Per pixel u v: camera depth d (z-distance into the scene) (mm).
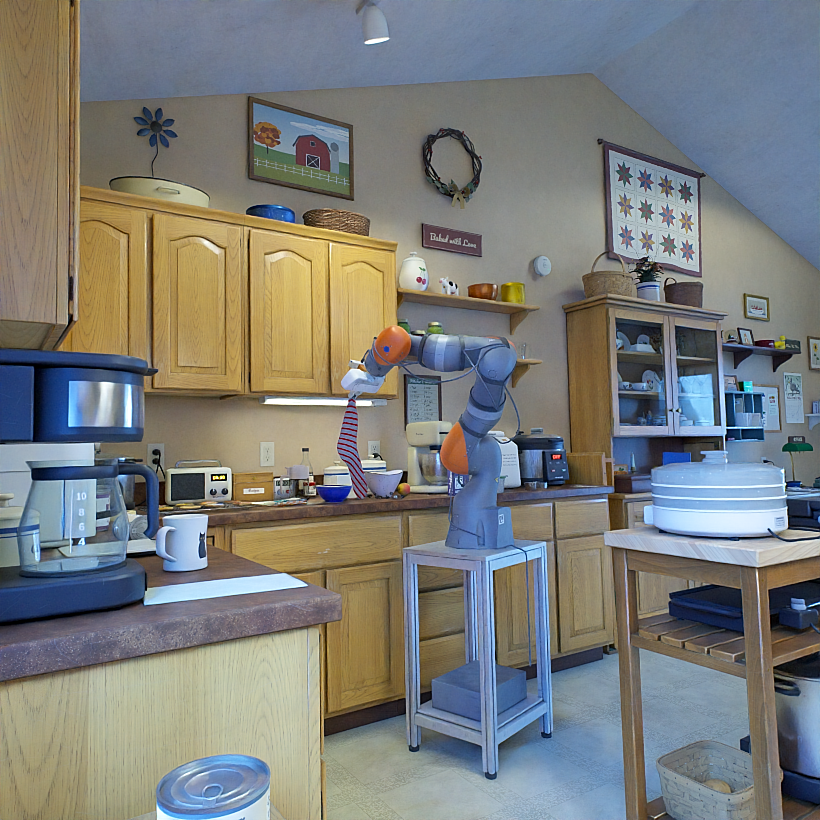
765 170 5029
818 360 5942
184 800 602
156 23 2384
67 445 1540
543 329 4150
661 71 4397
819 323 6017
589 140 4497
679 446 4778
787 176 5032
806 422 5783
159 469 2850
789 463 5592
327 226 3096
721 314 4547
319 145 3366
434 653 2814
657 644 1738
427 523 2839
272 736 933
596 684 3132
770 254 5646
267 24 2619
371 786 2231
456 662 2872
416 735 2476
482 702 2284
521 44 3644
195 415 2952
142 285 2554
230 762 672
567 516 3292
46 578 901
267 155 3209
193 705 878
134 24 2350
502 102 4086
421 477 3302
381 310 3139
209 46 2651
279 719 940
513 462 3356
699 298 4553
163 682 860
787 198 5264
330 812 2079
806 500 1857
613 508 3878
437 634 2834
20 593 850
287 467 2897
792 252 5842
